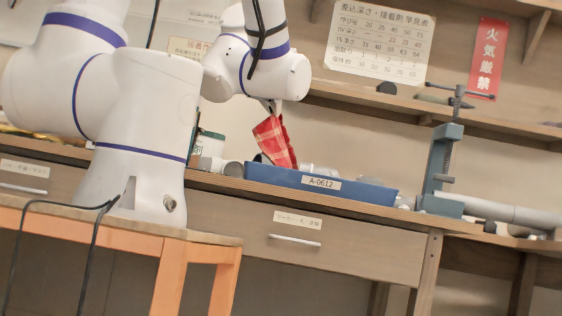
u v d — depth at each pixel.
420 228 2.742
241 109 3.417
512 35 3.467
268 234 2.698
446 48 3.451
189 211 2.688
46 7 3.381
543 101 3.465
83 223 1.830
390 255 2.716
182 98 2.000
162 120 1.980
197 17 3.410
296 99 2.503
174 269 1.797
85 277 1.779
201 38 3.408
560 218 2.888
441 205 2.839
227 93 2.548
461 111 3.288
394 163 3.442
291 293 3.404
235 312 3.390
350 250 2.710
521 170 3.467
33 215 1.845
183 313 3.380
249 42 2.476
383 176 3.438
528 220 2.880
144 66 1.979
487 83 3.453
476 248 3.379
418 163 3.447
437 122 3.440
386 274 2.713
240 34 2.596
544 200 3.468
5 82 2.106
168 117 1.985
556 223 2.883
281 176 2.720
